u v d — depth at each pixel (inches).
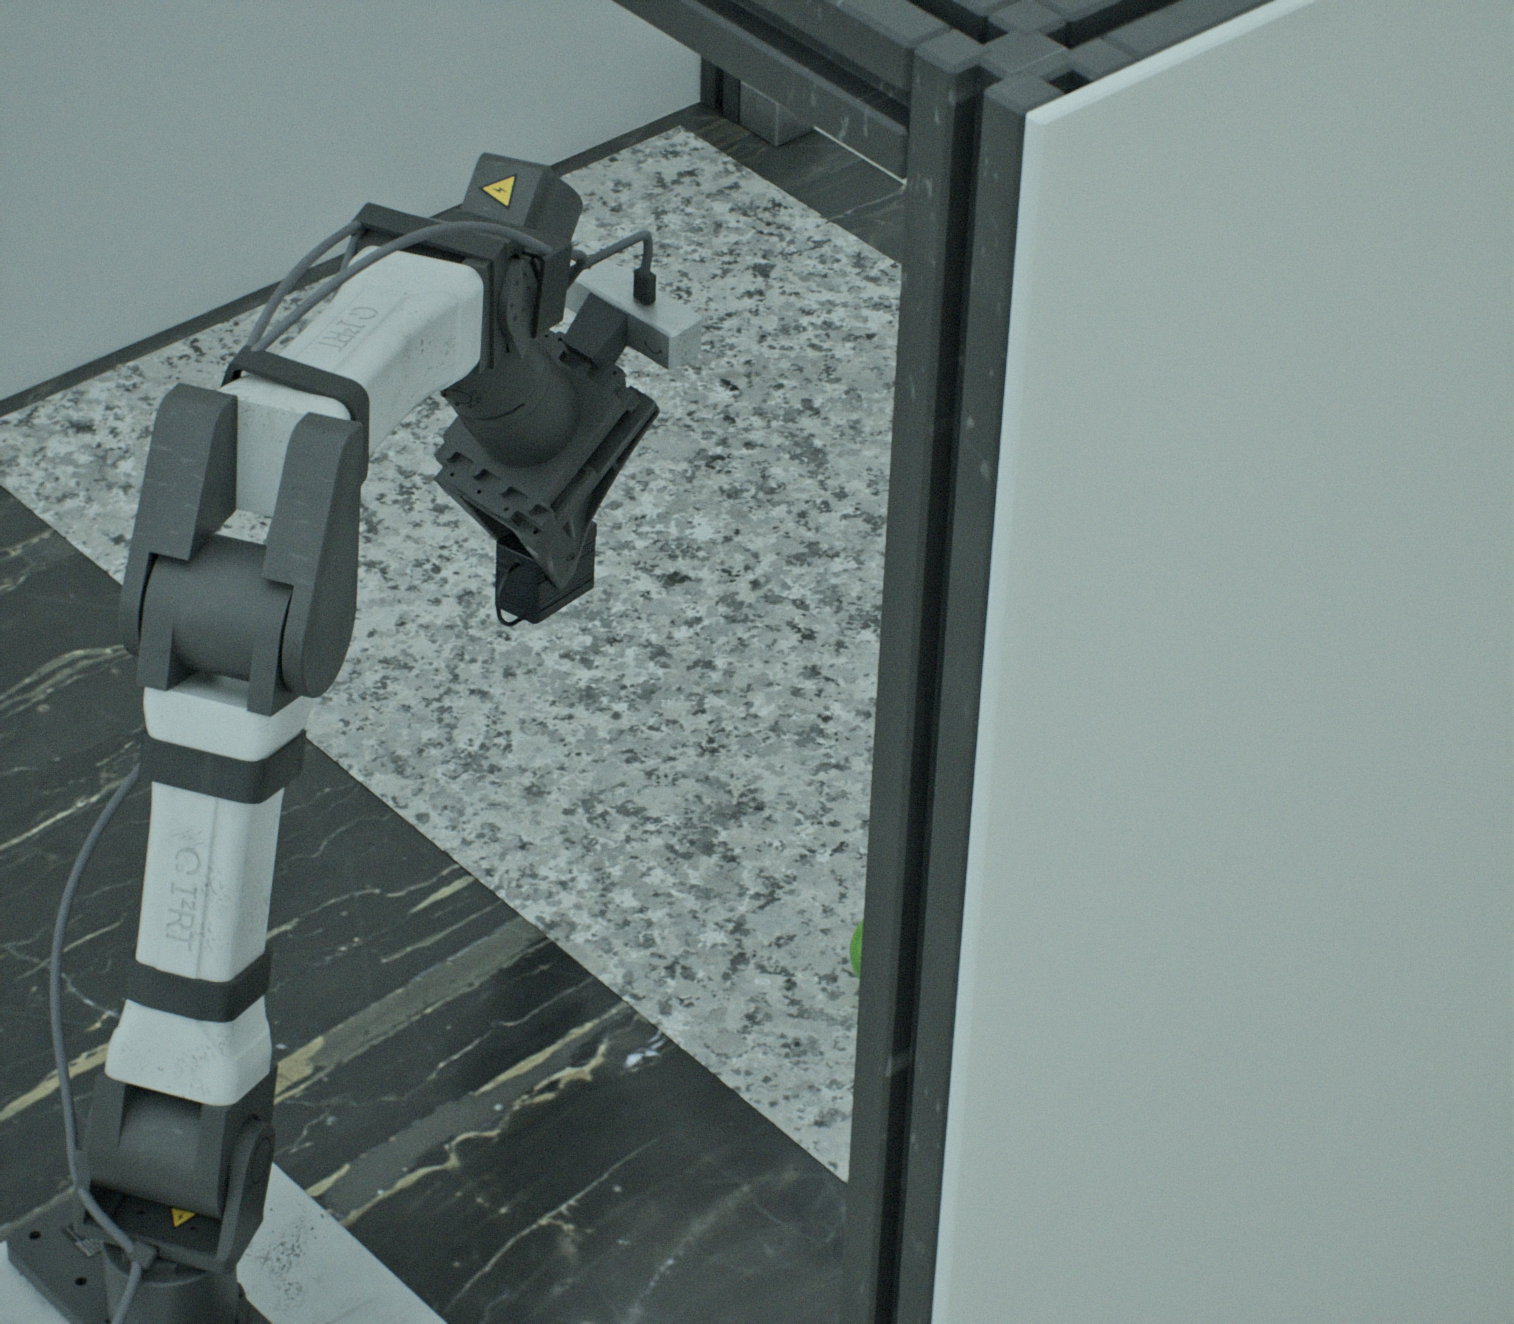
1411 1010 54.19
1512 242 46.62
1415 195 44.83
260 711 74.96
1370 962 52.77
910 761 45.90
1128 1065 49.90
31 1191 84.67
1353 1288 57.11
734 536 102.21
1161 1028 50.00
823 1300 83.01
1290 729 48.58
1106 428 43.07
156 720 75.73
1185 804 47.82
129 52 103.05
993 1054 47.67
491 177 85.01
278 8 105.62
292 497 74.30
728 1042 88.52
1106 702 45.63
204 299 108.83
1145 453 43.78
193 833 76.11
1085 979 48.24
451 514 102.56
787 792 94.85
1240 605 46.51
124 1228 79.24
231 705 75.23
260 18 105.38
